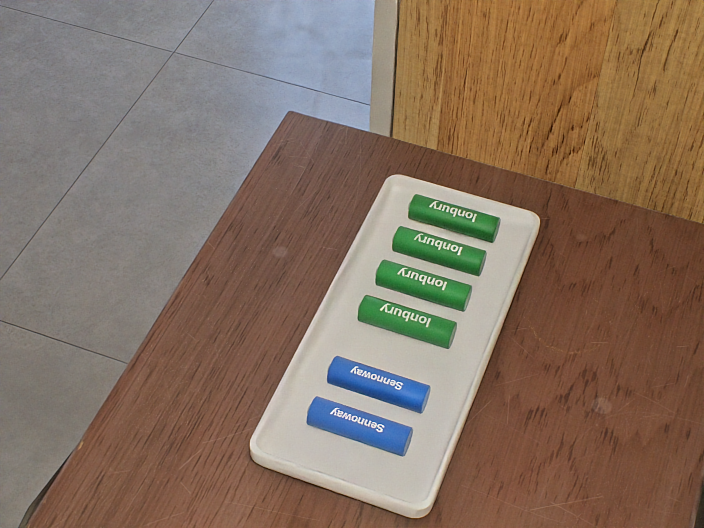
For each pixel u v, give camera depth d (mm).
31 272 1698
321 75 1989
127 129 1895
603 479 571
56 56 2009
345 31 2066
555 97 852
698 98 808
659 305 641
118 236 1746
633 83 819
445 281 626
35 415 1540
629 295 646
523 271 655
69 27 2060
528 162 905
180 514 554
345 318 628
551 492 565
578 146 876
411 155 713
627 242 671
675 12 768
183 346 618
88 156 1853
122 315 1650
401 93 903
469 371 607
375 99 920
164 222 1765
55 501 557
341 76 1988
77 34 2048
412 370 607
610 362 616
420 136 927
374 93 916
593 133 863
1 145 1866
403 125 925
